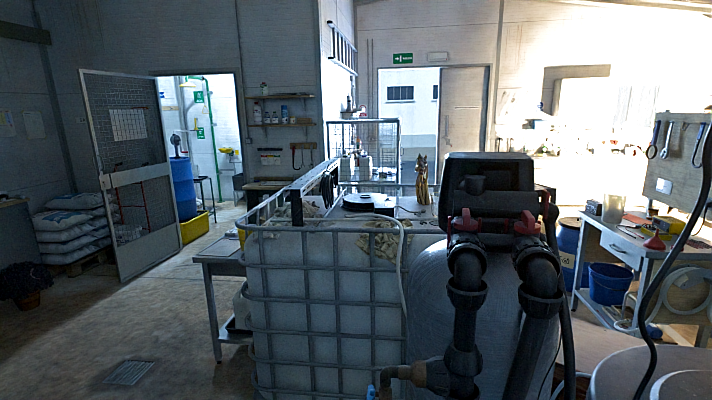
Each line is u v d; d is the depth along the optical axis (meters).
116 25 3.991
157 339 2.796
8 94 3.820
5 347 2.744
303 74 3.850
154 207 4.495
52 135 4.300
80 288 3.651
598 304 2.759
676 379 0.759
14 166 3.887
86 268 4.071
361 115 6.367
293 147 4.013
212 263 2.274
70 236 3.842
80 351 2.676
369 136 6.443
